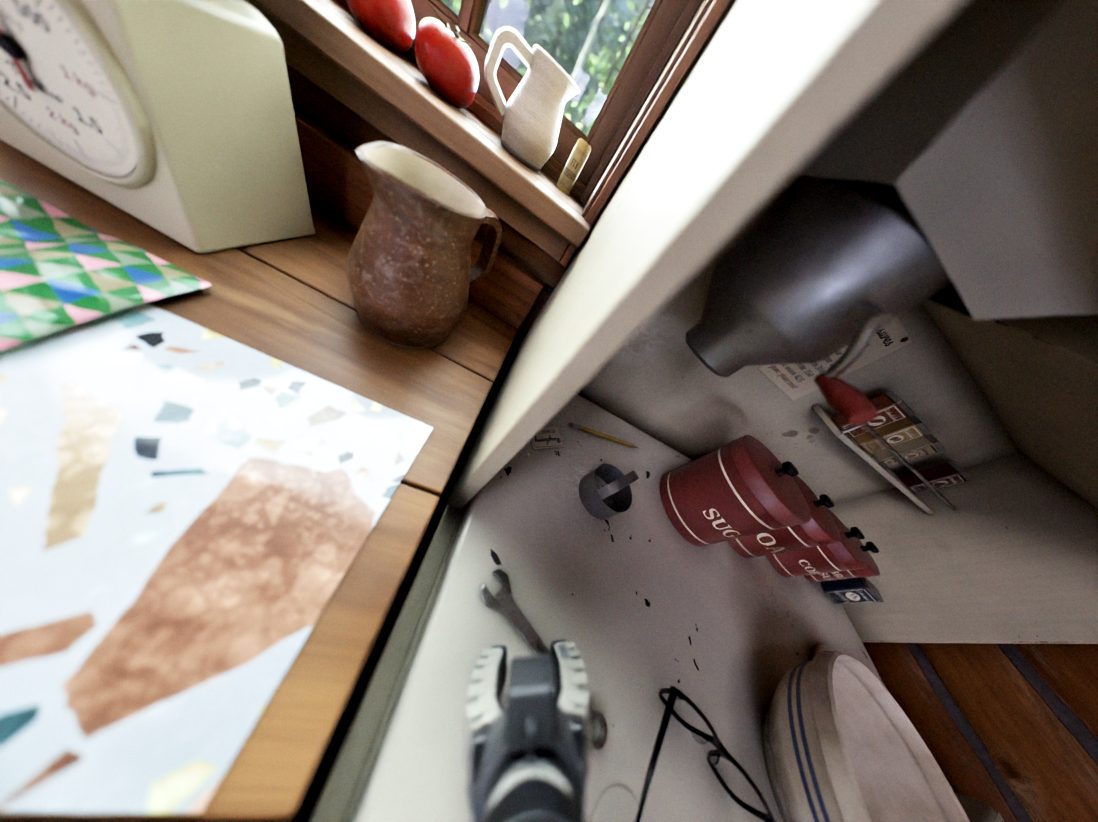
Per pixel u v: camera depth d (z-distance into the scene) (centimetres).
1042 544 44.9
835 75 6.6
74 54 15.4
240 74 19.9
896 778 29.4
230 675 12.7
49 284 15.9
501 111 30.1
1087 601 39.9
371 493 20.1
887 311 16.3
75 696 10.5
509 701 11.4
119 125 17.6
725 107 11.0
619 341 12.7
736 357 24.9
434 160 30.9
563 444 40.8
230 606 13.8
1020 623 43.5
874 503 64.6
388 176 17.9
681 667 30.4
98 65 15.6
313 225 31.4
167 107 17.7
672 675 29.3
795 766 24.8
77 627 11.4
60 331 16.1
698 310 39.3
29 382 14.4
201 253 23.5
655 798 22.3
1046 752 39.1
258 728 12.4
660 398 52.4
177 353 18.6
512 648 23.0
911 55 12.7
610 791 21.0
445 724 18.4
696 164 10.8
